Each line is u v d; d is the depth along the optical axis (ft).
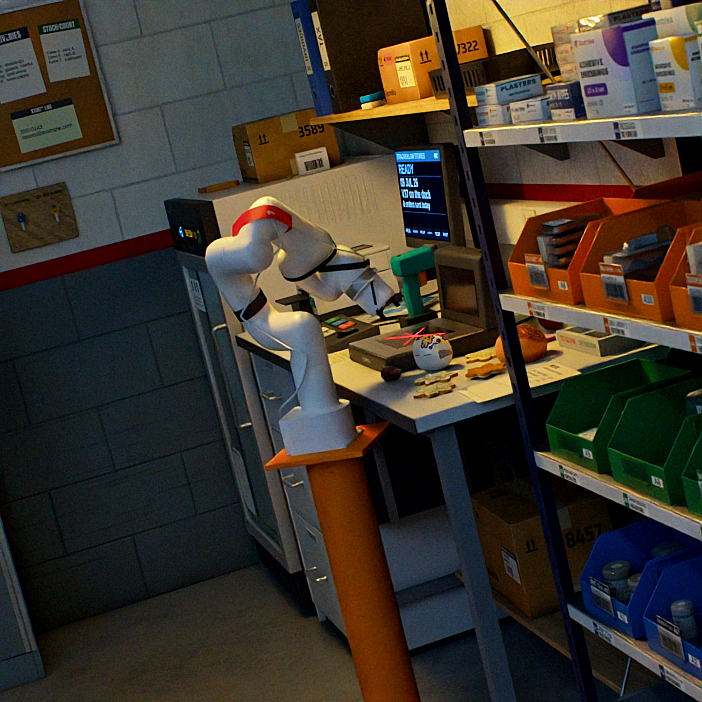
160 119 16.714
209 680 14.385
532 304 8.814
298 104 17.122
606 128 7.303
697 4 7.019
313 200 14.854
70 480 16.856
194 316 16.489
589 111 7.585
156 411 17.041
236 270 10.354
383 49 12.763
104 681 15.008
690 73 6.633
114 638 16.187
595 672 10.911
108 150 16.594
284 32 16.993
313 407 10.588
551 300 8.646
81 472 16.880
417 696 11.027
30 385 16.626
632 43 7.093
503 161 12.956
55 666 15.764
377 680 10.872
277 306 14.866
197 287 15.951
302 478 13.898
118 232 16.716
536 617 12.125
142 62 16.596
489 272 9.340
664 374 9.092
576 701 12.116
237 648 15.039
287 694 13.620
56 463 16.793
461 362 10.901
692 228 7.380
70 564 16.954
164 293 16.927
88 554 16.998
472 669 13.205
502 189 13.149
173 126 16.761
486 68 10.258
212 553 17.392
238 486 16.818
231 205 14.636
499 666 9.991
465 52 12.380
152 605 16.971
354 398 10.833
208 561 17.389
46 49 16.254
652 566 8.833
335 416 10.545
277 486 15.064
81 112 16.427
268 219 10.299
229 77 16.875
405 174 13.373
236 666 14.574
